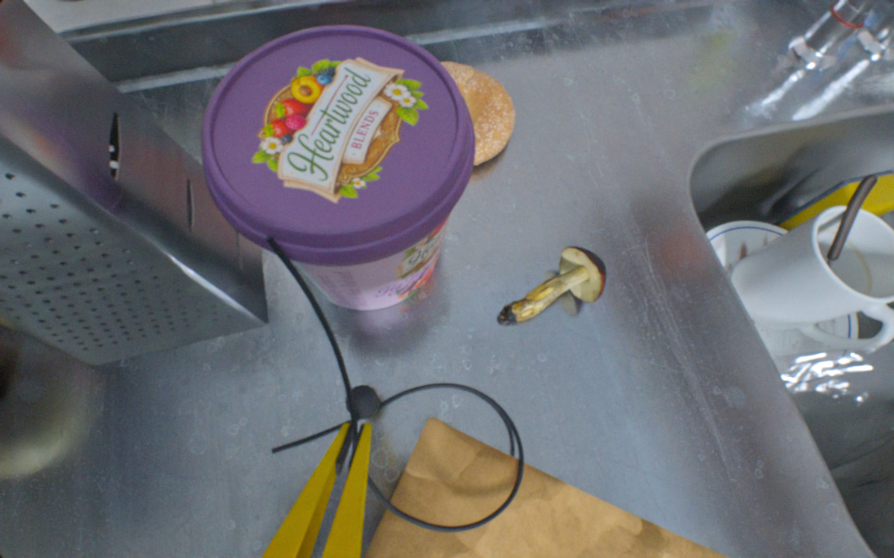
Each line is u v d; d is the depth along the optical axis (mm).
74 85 133
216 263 201
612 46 348
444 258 269
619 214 288
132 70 299
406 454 226
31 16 118
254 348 242
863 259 336
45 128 117
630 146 310
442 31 339
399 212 149
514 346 250
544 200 289
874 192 377
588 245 278
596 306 262
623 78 335
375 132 165
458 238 274
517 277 267
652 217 289
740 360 255
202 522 208
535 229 280
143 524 206
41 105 117
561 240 278
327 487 144
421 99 173
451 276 265
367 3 301
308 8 293
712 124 323
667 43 353
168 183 176
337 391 236
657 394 244
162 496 212
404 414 233
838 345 336
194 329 226
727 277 275
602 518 218
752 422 241
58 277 157
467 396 238
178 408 227
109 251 152
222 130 162
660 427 238
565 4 346
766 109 332
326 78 174
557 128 312
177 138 292
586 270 247
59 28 271
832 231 344
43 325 183
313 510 126
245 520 210
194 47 296
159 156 174
